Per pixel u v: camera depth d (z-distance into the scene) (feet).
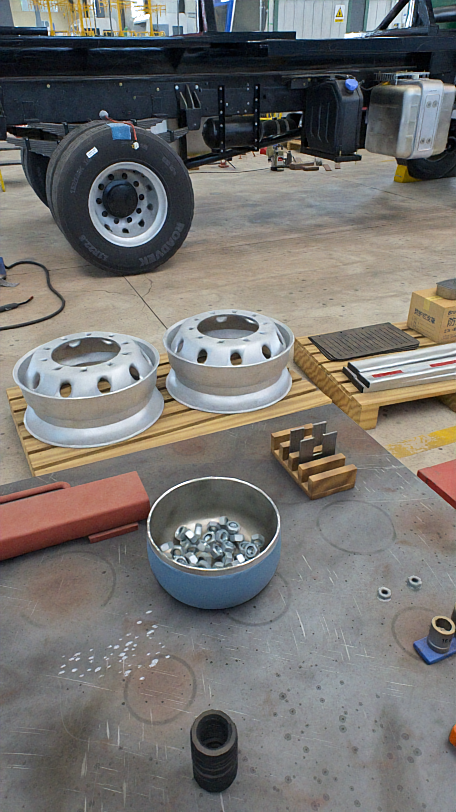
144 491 2.858
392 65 17.063
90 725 2.030
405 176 24.099
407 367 8.506
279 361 7.825
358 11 40.073
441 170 24.500
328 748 1.951
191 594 2.321
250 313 8.563
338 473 3.005
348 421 3.686
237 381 7.635
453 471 3.748
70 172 12.637
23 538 2.624
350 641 2.298
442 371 8.457
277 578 2.578
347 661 2.223
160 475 3.233
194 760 1.808
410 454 7.722
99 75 14.239
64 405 6.901
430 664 2.201
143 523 2.898
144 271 14.462
